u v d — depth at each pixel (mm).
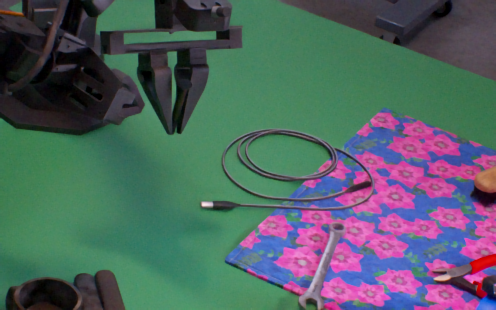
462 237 1609
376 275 1511
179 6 1267
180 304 1413
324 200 1633
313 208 1606
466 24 4431
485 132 1864
